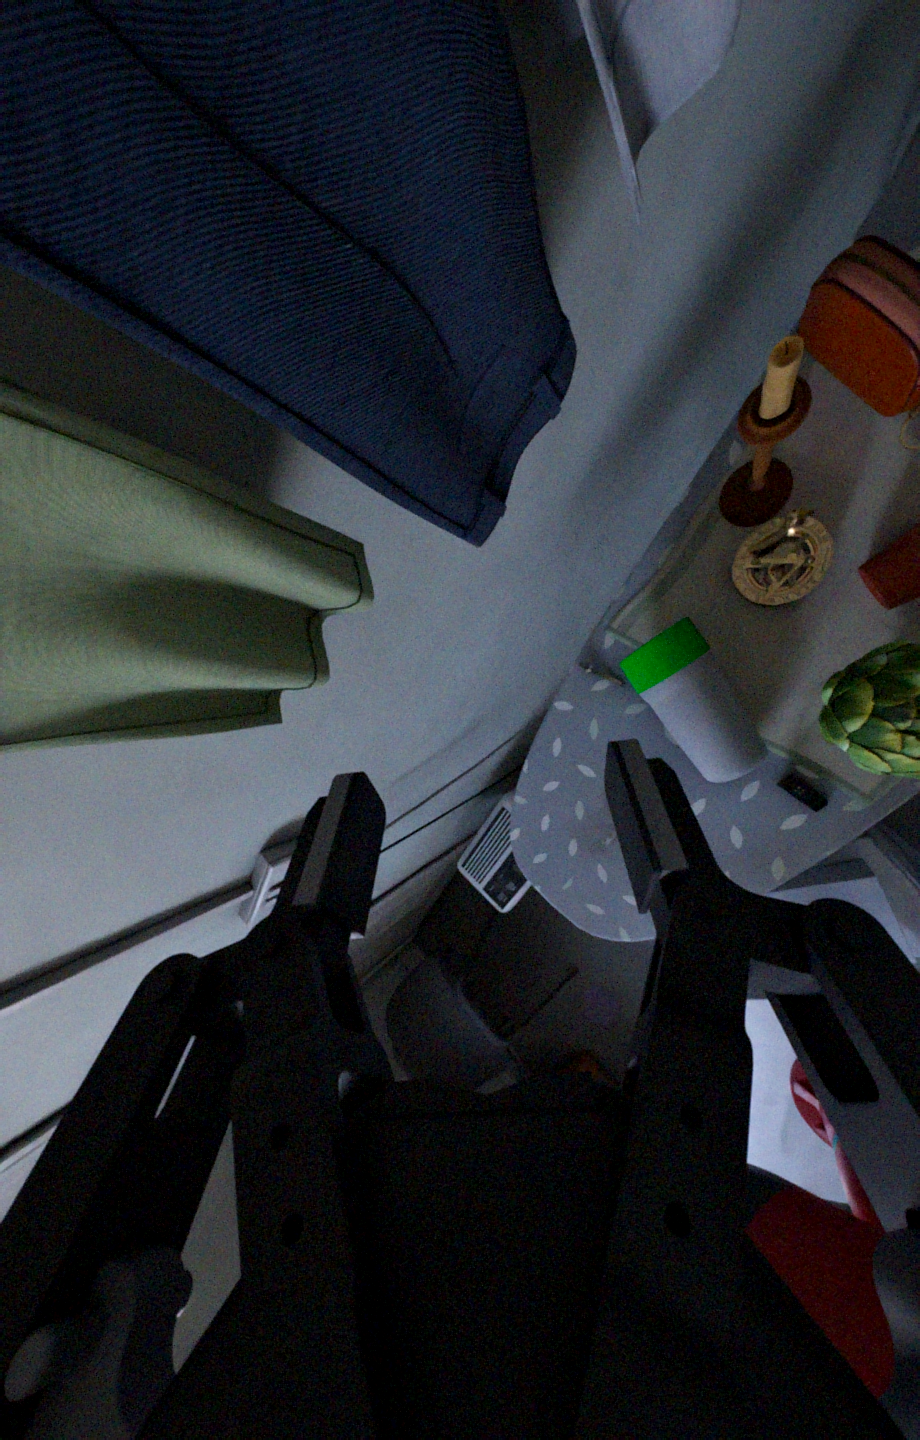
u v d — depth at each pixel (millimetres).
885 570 312
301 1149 50
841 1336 297
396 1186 51
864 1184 59
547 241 297
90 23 95
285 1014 66
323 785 540
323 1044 61
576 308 353
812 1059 67
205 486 164
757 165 406
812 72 382
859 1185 465
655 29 185
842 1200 614
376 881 997
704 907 66
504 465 286
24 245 107
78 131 103
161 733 220
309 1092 54
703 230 408
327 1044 62
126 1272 54
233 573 196
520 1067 1234
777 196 461
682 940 65
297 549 200
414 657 508
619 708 475
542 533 546
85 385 182
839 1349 294
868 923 63
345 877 90
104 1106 60
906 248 307
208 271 131
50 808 290
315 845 89
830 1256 327
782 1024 73
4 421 124
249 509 180
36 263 110
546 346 244
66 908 356
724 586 401
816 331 313
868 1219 442
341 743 509
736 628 403
